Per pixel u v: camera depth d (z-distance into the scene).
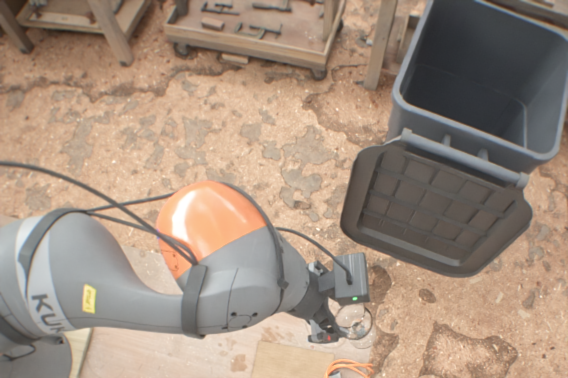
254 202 0.458
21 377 0.898
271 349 1.090
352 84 2.177
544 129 1.274
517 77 1.491
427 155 1.350
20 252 0.373
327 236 1.986
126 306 0.405
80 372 1.060
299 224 1.994
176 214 0.423
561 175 2.114
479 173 1.334
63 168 2.024
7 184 1.995
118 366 1.068
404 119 1.214
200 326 0.431
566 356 1.896
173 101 2.133
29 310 0.387
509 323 1.922
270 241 0.451
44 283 0.381
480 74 1.547
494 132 1.789
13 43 2.196
